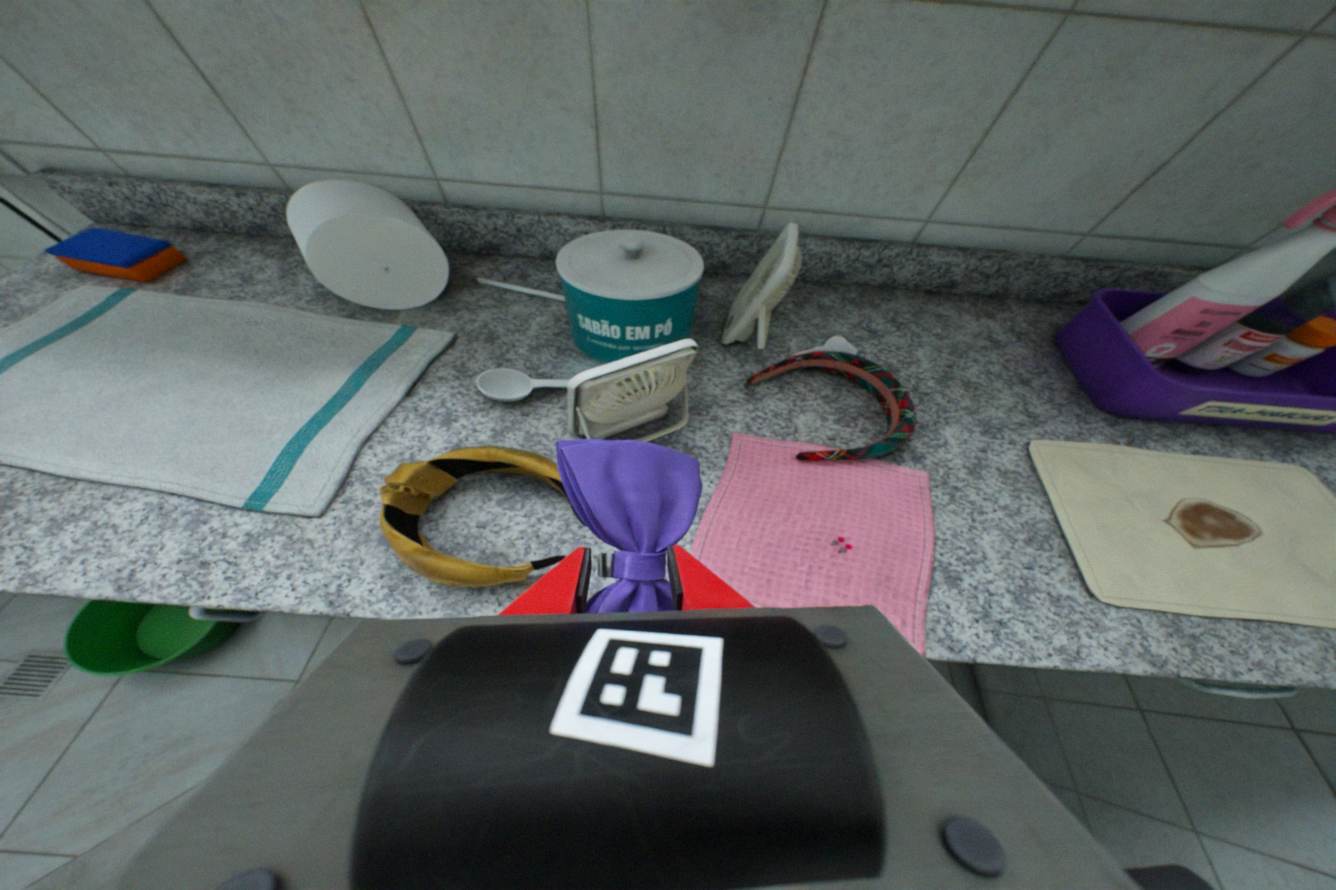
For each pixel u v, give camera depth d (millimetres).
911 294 610
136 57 433
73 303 497
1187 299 441
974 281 594
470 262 595
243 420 418
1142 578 376
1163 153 450
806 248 564
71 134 508
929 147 460
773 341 535
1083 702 847
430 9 384
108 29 413
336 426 419
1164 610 360
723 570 361
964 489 423
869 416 471
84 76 451
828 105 431
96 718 971
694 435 443
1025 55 386
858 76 408
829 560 371
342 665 74
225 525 360
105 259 506
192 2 391
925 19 369
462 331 514
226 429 410
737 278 609
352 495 383
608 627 66
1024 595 364
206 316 498
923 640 337
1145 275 567
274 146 505
